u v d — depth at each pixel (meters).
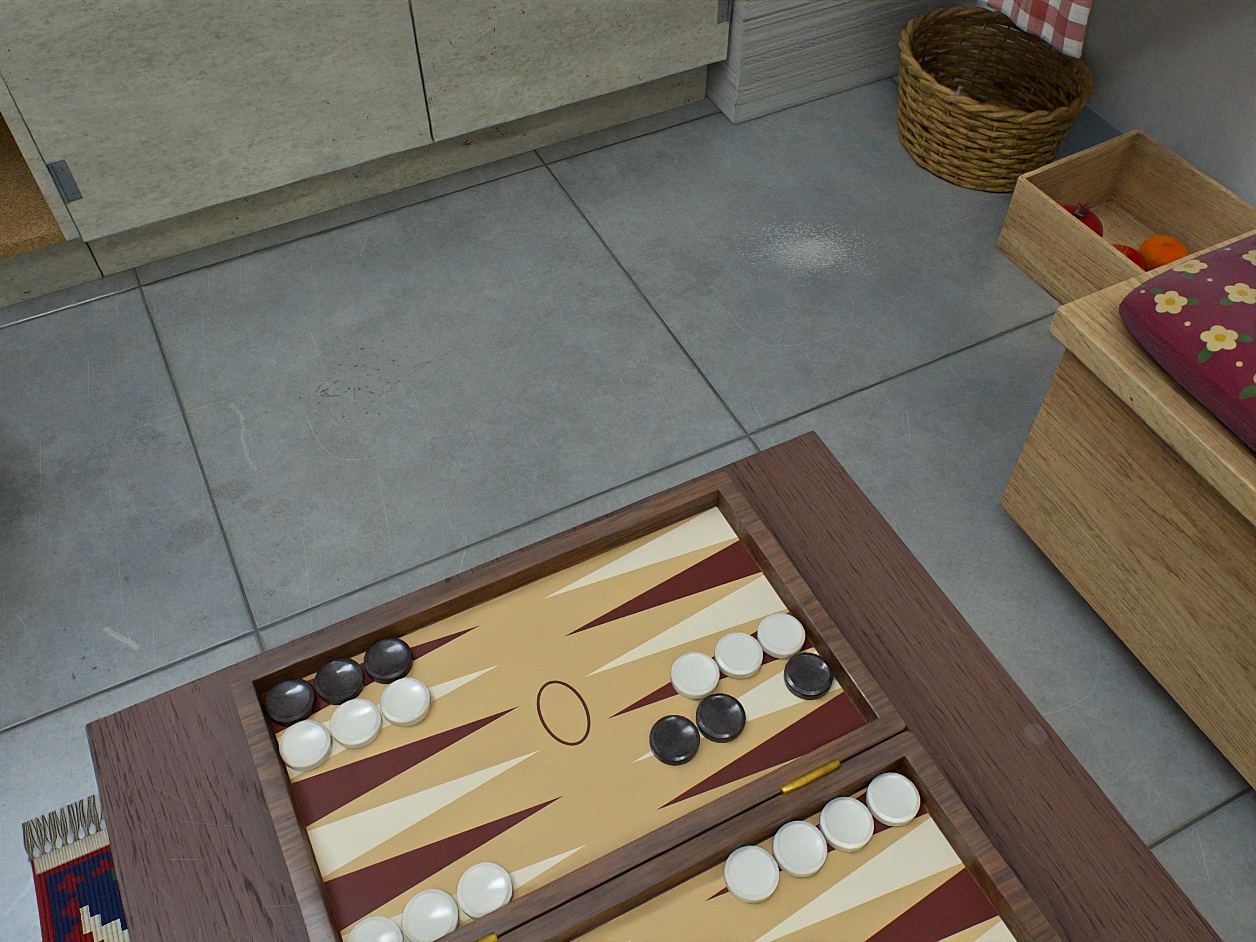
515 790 0.607
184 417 1.350
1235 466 0.866
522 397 1.370
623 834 0.592
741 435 1.332
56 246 1.444
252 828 0.601
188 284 1.499
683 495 0.713
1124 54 1.557
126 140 1.329
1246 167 1.446
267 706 0.631
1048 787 0.616
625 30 1.542
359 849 0.587
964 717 0.642
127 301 1.478
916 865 0.582
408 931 0.554
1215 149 1.479
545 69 1.527
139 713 0.644
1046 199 1.424
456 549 1.228
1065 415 1.052
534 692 0.644
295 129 1.419
